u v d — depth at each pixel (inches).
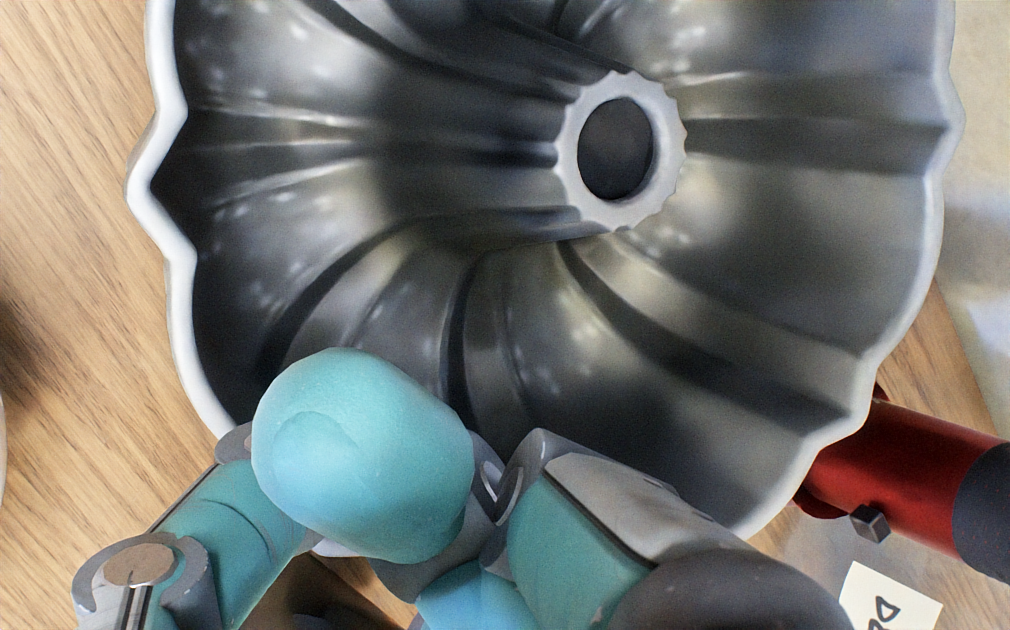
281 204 14.17
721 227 16.60
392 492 4.78
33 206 13.16
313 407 4.74
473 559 5.27
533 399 15.82
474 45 13.32
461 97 12.85
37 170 13.13
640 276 16.53
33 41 12.90
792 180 15.75
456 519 5.13
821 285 15.25
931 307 19.88
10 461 13.47
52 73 13.04
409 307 15.18
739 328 15.71
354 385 4.78
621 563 3.51
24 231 13.16
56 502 13.77
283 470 4.73
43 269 13.31
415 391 5.00
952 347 20.27
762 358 15.36
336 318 14.72
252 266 14.12
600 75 11.77
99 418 13.85
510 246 13.89
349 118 13.93
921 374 20.02
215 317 13.46
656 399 15.76
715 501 14.05
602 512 3.92
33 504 13.66
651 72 16.22
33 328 13.36
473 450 5.47
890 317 14.31
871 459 15.02
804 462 13.86
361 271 14.76
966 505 13.67
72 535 13.92
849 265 15.06
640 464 15.01
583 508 4.12
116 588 5.50
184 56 13.00
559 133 11.60
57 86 13.09
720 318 15.99
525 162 11.98
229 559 5.93
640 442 15.40
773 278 15.84
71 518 13.88
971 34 16.66
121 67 13.36
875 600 16.99
